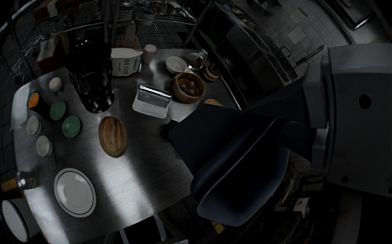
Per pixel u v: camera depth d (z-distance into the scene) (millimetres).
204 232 1099
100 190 318
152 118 503
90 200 279
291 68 1615
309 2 786
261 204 195
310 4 797
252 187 223
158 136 490
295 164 1993
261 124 100
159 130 500
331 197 1072
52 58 319
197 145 135
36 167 195
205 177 88
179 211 1097
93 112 383
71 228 190
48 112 283
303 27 1140
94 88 331
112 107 437
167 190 429
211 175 88
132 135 443
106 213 294
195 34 2350
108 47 247
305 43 1250
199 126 167
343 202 787
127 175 385
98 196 305
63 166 272
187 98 558
